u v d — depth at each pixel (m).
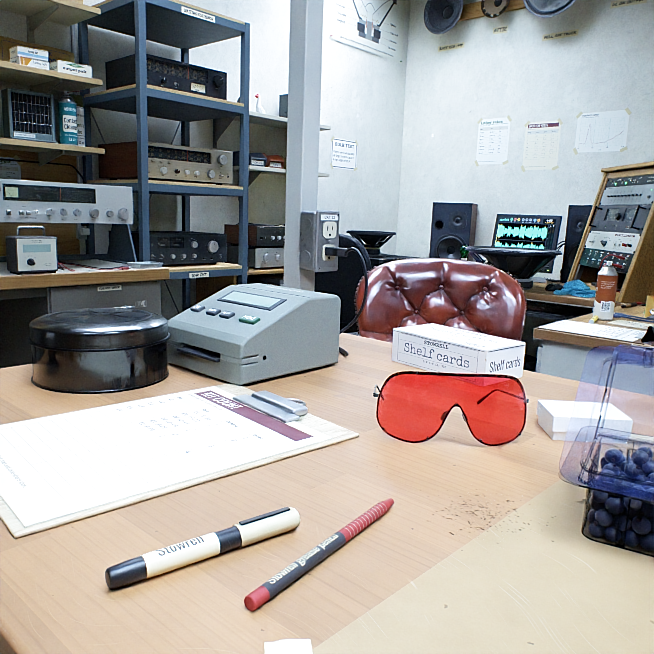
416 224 4.333
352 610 0.344
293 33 1.041
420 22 4.130
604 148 3.437
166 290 3.091
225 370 0.778
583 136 3.506
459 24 3.942
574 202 3.583
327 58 3.674
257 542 0.411
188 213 3.048
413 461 0.556
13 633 0.316
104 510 0.442
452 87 4.025
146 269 2.179
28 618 0.328
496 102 3.834
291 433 0.602
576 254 3.196
